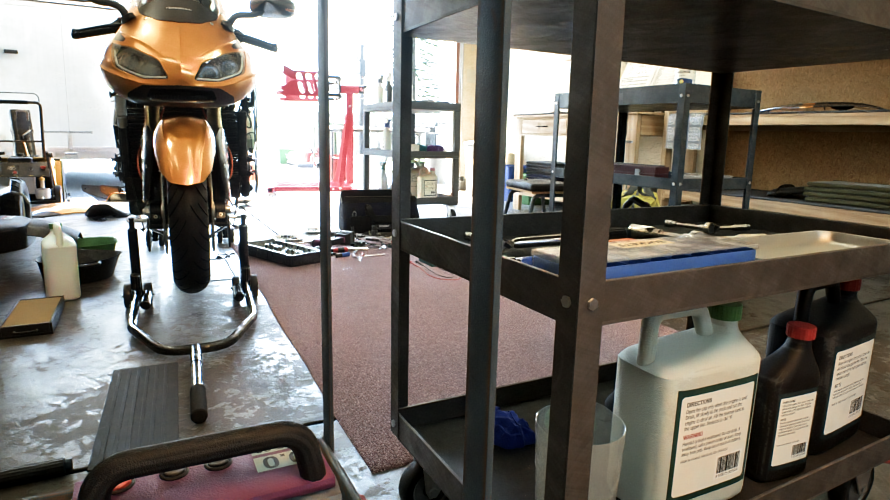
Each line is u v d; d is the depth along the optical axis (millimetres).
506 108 392
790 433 830
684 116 2093
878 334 1939
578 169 516
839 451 927
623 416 771
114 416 1256
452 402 1022
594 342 546
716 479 766
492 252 412
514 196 5222
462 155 6949
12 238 2429
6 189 2632
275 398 1378
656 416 720
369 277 2565
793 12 635
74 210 4306
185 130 1829
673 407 712
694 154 4192
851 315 919
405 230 876
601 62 493
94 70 5906
